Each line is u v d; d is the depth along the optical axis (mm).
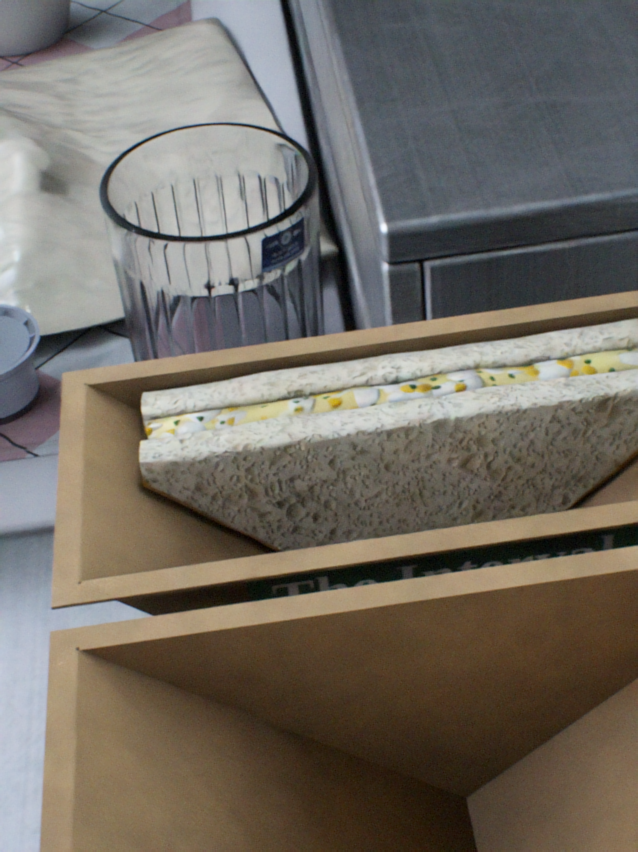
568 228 444
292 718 341
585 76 494
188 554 363
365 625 318
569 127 469
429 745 356
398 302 457
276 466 365
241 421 371
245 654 321
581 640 331
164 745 311
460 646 328
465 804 374
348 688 335
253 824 314
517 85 494
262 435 362
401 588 317
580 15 528
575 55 505
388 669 331
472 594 315
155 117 721
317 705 338
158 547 357
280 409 372
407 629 321
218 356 386
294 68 756
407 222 438
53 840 277
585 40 513
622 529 335
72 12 828
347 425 362
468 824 369
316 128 710
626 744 339
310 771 339
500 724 353
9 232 626
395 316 461
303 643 320
